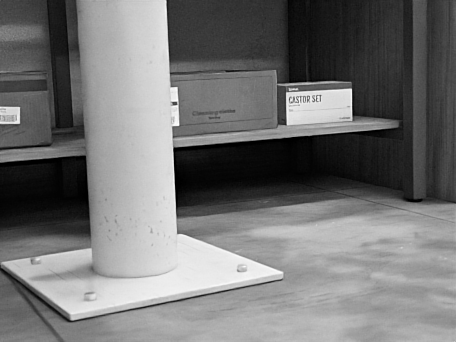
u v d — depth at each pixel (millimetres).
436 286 1321
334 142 2462
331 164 2489
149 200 1372
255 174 2524
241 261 1466
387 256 1517
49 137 1759
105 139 1355
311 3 2508
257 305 1253
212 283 1334
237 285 1343
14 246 1706
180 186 2391
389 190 2203
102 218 1382
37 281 1385
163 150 1384
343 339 1096
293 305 1247
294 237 1695
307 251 1574
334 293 1301
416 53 1970
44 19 2220
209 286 1318
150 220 1377
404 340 1086
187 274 1393
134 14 1325
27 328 1187
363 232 1718
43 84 1740
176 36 2382
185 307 1256
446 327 1130
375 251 1557
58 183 2272
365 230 1736
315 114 2067
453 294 1276
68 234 1801
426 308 1213
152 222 1379
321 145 2530
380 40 2211
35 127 1745
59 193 2276
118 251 1378
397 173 2197
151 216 1377
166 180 1395
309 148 2594
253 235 1726
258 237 1706
